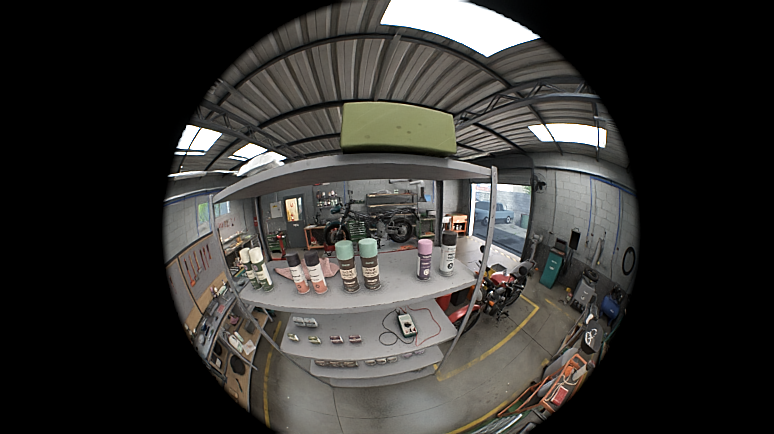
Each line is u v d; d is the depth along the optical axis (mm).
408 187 5270
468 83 859
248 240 2783
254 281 353
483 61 358
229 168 1361
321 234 4812
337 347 572
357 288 500
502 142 2481
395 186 5128
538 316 1258
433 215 5397
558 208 1894
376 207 5146
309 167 276
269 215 3928
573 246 1380
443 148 322
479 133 2407
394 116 269
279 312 1566
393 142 288
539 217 2570
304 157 3268
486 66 427
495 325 1494
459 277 574
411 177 684
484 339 1311
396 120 273
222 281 627
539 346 702
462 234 6107
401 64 696
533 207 2740
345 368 686
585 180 785
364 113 248
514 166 2864
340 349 563
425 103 1548
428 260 545
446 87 1059
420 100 1505
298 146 2560
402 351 594
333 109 1474
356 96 1292
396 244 3482
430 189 5531
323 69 514
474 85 862
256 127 813
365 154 308
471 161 4939
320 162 282
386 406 520
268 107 651
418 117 283
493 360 918
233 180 2022
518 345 958
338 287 512
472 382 707
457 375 874
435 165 363
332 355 506
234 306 614
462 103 1378
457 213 6179
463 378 807
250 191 300
